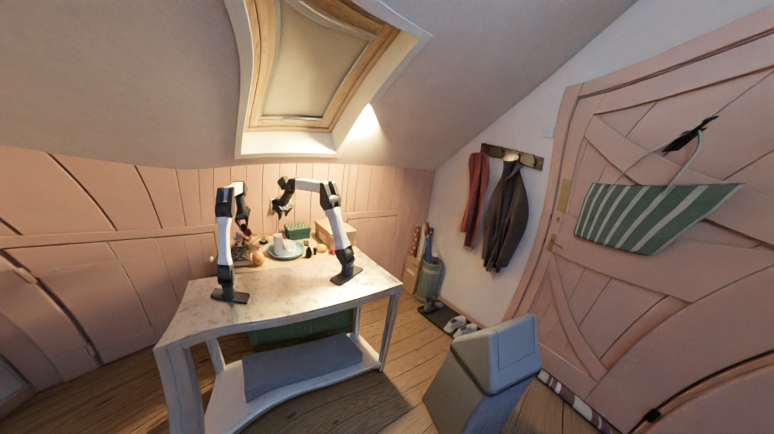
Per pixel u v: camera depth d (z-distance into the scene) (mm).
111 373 1135
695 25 940
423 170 2202
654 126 970
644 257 992
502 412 849
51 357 1078
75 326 1062
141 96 713
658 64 958
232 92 769
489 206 1723
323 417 986
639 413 1116
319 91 1229
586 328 1190
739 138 887
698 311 947
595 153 1095
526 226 1514
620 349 1107
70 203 918
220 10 574
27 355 1057
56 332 1046
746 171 882
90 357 1131
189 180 1070
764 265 876
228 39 618
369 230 2051
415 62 974
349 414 1028
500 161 1710
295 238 1534
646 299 1020
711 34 912
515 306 1640
